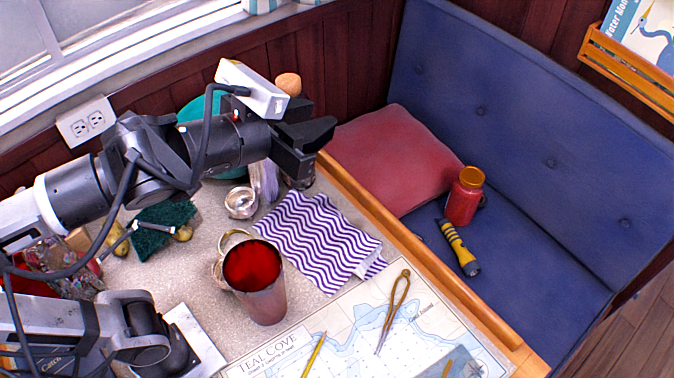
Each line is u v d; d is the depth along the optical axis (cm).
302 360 64.2
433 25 109.0
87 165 32.2
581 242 98.5
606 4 74.9
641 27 68.5
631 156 79.2
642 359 130.0
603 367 129.7
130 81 79.9
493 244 107.8
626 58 72.0
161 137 35.8
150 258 75.5
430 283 72.6
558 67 90.8
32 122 69.8
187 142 36.4
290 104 48.8
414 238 74.7
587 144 86.8
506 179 111.8
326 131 46.0
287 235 78.4
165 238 74.3
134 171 33.2
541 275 103.2
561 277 102.8
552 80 88.5
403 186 106.2
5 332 36.0
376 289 72.0
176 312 67.8
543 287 101.3
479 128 112.5
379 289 72.0
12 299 30.3
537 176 102.7
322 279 73.1
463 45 103.7
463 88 110.3
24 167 74.0
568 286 101.3
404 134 115.5
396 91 132.7
